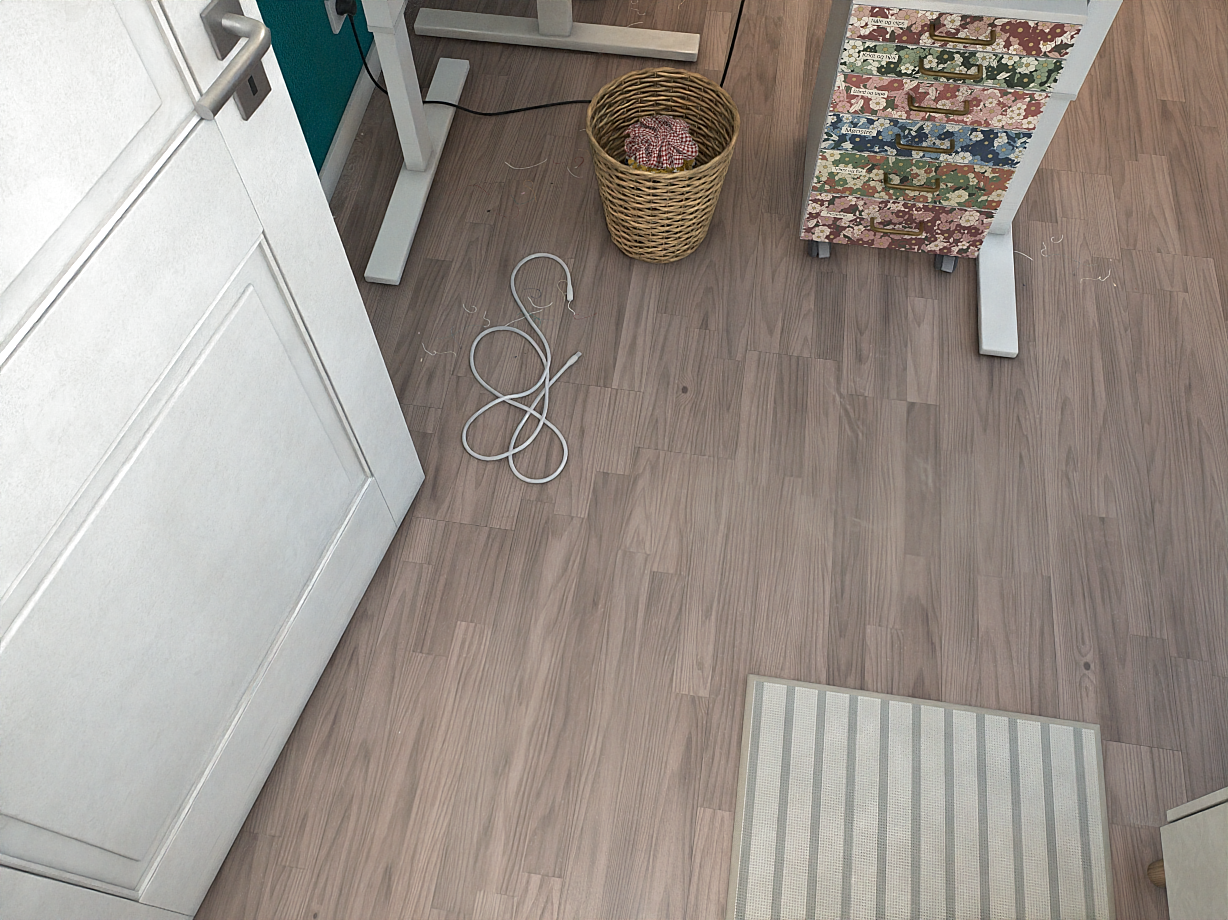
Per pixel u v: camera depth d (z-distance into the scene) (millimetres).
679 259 2157
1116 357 2026
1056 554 1816
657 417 1963
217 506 1240
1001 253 2121
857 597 1778
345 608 1717
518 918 1528
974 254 2050
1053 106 1850
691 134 2113
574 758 1644
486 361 2030
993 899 1531
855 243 2074
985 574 1798
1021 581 1791
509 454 1911
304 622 1577
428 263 2156
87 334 932
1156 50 2472
